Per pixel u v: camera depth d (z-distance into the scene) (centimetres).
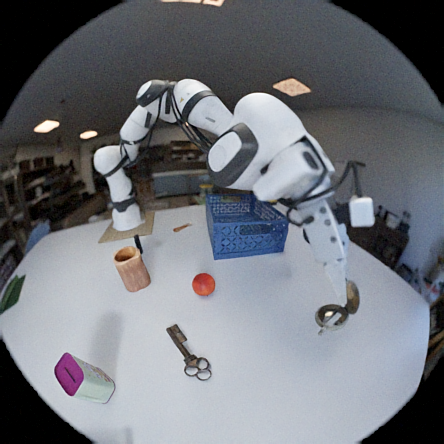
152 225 61.4
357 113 116.5
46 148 123.6
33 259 23.5
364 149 136.1
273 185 12.3
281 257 46.2
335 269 14.0
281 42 47.9
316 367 14.6
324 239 14.3
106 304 24.1
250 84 161.5
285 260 44.8
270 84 150.9
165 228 61.3
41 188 136.9
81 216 142.0
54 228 95.3
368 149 128.9
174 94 24.5
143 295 29.4
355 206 9.7
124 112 215.4
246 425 6.7
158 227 61.8
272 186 12.5
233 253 44.3
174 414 7.7
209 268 40.7
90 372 6.4
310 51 47.2
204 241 53.5
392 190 108.4
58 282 22.7
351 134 147.9
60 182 219.4
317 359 16.1
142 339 19.5
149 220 65.9
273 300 30.9
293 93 154.8
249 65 105.2
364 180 154.7
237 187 23.2
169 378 13.9
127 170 436.3
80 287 25.3
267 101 14.0
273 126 14.3
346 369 11.6
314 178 13.7
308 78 102.7
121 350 15.8
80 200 162.2
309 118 216.6
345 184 193.2
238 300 31.1
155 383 12.3
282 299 31.0
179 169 392.9
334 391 8.5
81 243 44.0
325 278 36.2
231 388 13.5
